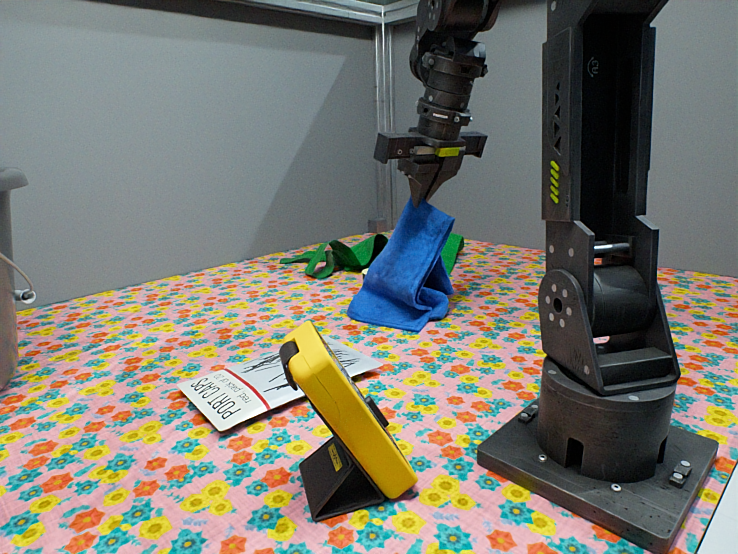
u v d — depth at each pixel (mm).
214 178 1041
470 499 372
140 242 959
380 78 1280
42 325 769
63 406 528
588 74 375
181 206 1002
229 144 1050
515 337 656
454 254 1023
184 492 391
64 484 406
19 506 383
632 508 336
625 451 352
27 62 782
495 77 1097
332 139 1242
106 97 870
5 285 529
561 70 348
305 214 1228
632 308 362
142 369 606
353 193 1328
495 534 339
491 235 1200
